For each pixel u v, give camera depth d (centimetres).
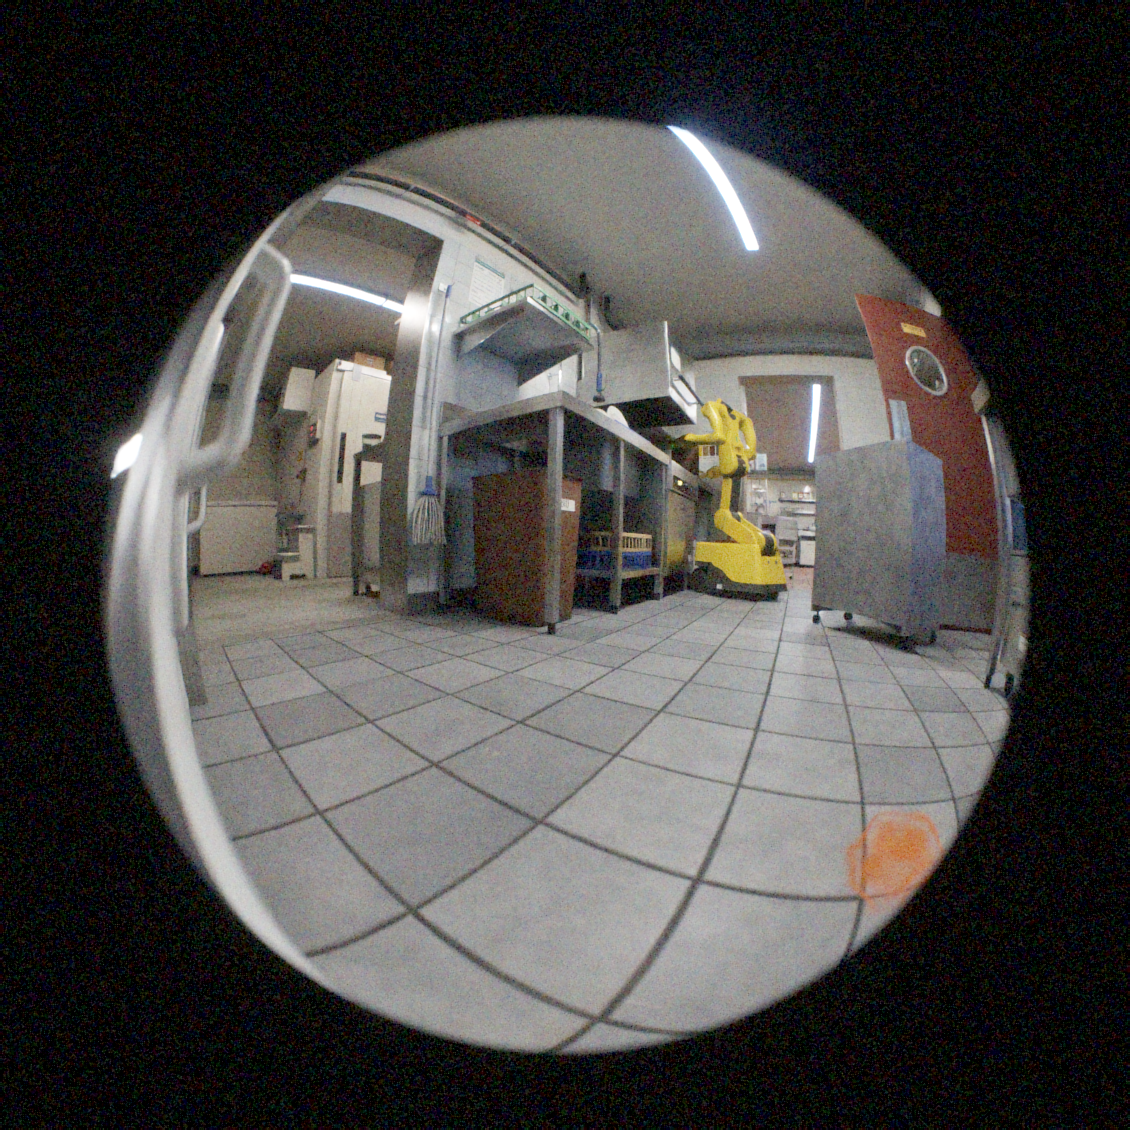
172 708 5.8
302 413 333.1
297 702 67.1
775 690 84.4
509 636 137.6
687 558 275.6
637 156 100.9
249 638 107.9
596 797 47.4
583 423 160.9
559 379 230.1
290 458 370.2
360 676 87.6
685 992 15.8
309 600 195.2
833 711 68.3
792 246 152.6
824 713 68.0
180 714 6.2
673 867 33.2
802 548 838.9
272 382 360.0
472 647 121.3
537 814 43.6
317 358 334.8
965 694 57.3
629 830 40.3
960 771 30.4
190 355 7.6
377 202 99.9
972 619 118.6
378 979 14.7
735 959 18.5
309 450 326.3
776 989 11.9
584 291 242.4
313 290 204.6
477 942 22.7
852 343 241.3
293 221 23.8
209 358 20.8
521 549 152.6
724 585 252.1
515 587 156.6
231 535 324.9
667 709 76.9
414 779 48.7
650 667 105.3
